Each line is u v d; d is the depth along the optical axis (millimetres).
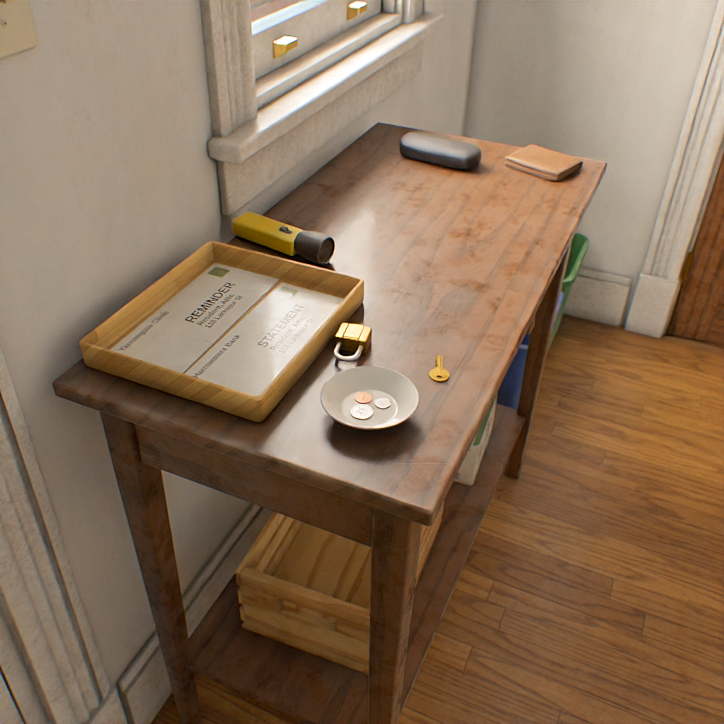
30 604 981
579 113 2141
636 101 2063
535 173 1381
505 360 941
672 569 1682
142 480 988
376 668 998
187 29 994
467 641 1530
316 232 1108
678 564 1693
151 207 1021
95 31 850
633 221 2244
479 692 1446
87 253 931
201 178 1110
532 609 1593
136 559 1225
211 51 1034
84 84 855
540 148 1444
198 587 1432
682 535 1759
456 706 1423
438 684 1457
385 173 1383
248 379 889
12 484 899
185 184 1078
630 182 2186
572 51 2061
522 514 1799
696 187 2102
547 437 2012
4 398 843
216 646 1289
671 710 1427
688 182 2104
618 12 1966
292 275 1065
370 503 771
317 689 1232
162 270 1082
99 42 859
